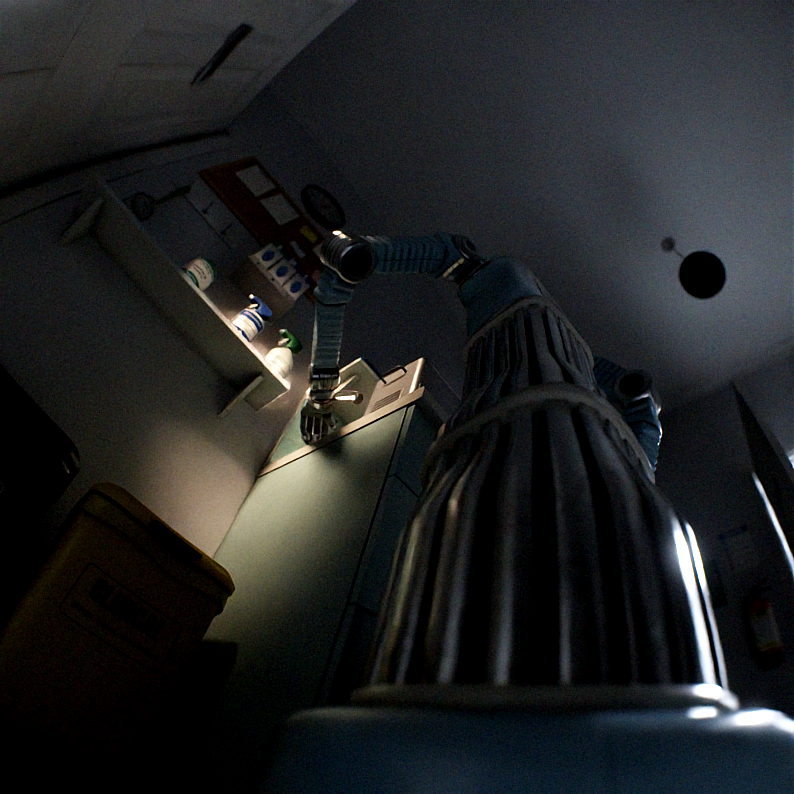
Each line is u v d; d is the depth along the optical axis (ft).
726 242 7.450
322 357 2.950
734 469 7.536
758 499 6.605
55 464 1.498
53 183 2.937
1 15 1.170
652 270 8.359
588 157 7.339
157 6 2.110
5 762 0.778
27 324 2.490
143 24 2.193
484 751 0.470
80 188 3.183
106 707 1.207
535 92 6.830
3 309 2.347
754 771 0.330
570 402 1.464
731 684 4.643
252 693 1.557
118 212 3.008
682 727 0.431
